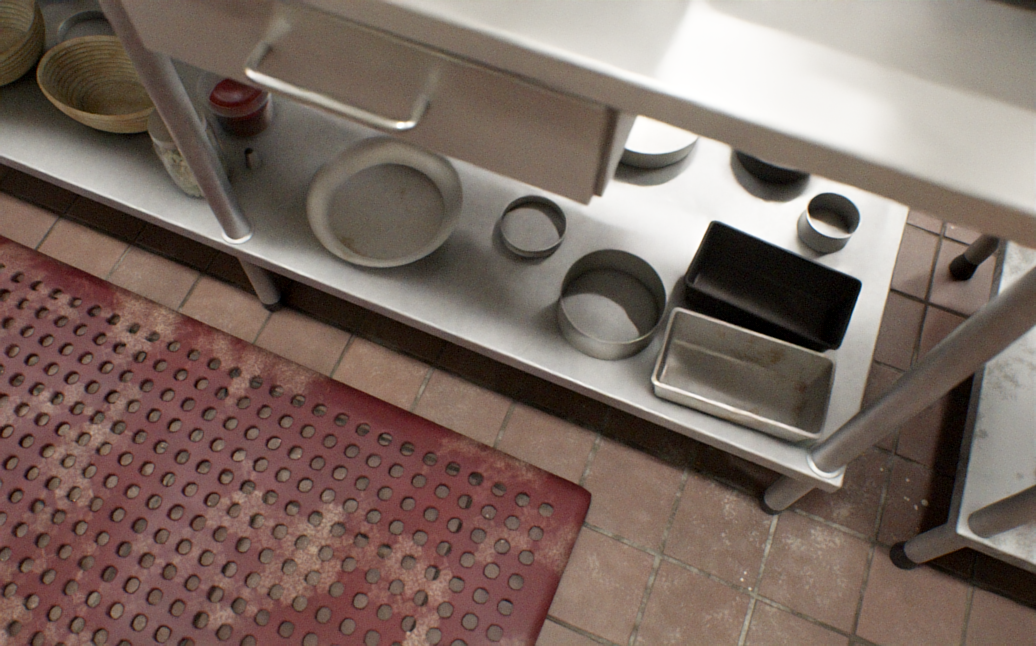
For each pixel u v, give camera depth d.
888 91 0.592
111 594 1.279
